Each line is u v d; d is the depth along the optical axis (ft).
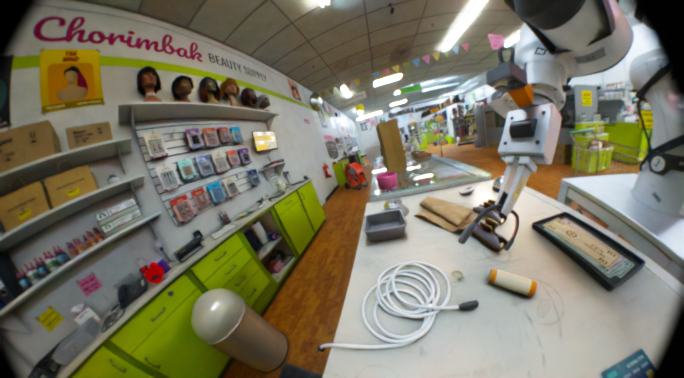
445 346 0.371
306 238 6.547
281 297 4.262
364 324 0.606
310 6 3.772
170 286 1.728
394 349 0.447
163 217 2.581
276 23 4.260
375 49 8.427
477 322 0.384
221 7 2.330
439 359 0.338
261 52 5.916
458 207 1.053
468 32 5.459
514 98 0.348
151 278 1.508
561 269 0.276
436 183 1.659
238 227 3.517
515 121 0.386
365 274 0.925
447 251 0.821
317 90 14.053
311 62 8.628
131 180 1.615
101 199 1.176
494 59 8.743
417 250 0.948
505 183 0.469
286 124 8.779
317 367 2.082
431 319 0.492
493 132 11.033
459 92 24.857
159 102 1.961
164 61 2.122
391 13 4.382
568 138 3.144
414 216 1.353
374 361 0.426
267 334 2.285
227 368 2.063
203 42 3.203
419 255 0.899
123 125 1.556
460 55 9.195
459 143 17.910
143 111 1.781
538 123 0.287
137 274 1.699
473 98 24.830
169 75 2.420
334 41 6.815
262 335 2.152
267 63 7.118
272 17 3.827
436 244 0.920
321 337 2.741
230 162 4.611
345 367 0.431
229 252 3.167
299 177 9.348
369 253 1.109
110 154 1.320
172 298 1.683
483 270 0.577
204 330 1.421
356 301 0.752
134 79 1.498
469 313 0.437
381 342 0.496
